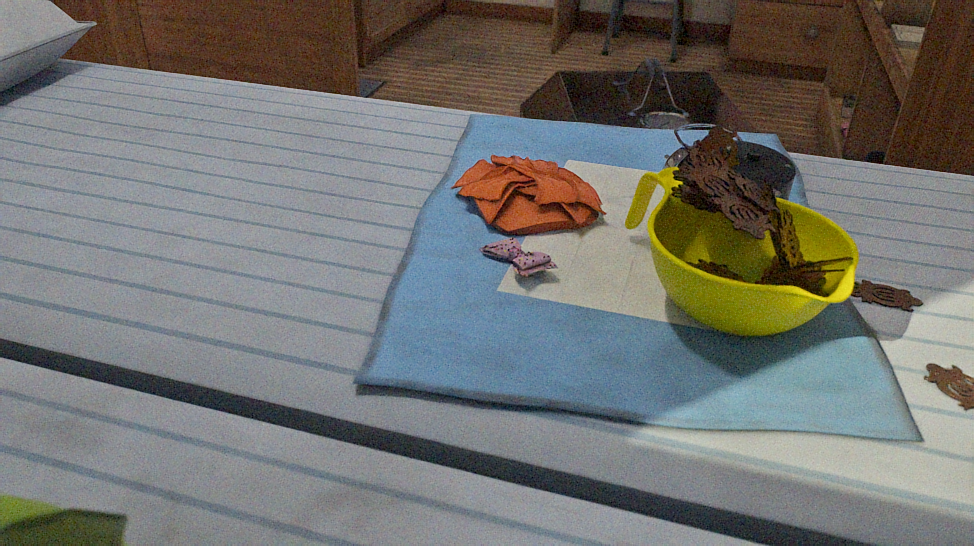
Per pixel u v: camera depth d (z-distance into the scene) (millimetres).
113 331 627
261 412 581
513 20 3632
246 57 2289
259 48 2261
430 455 550
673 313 650
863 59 2479
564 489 527
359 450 525
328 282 686
